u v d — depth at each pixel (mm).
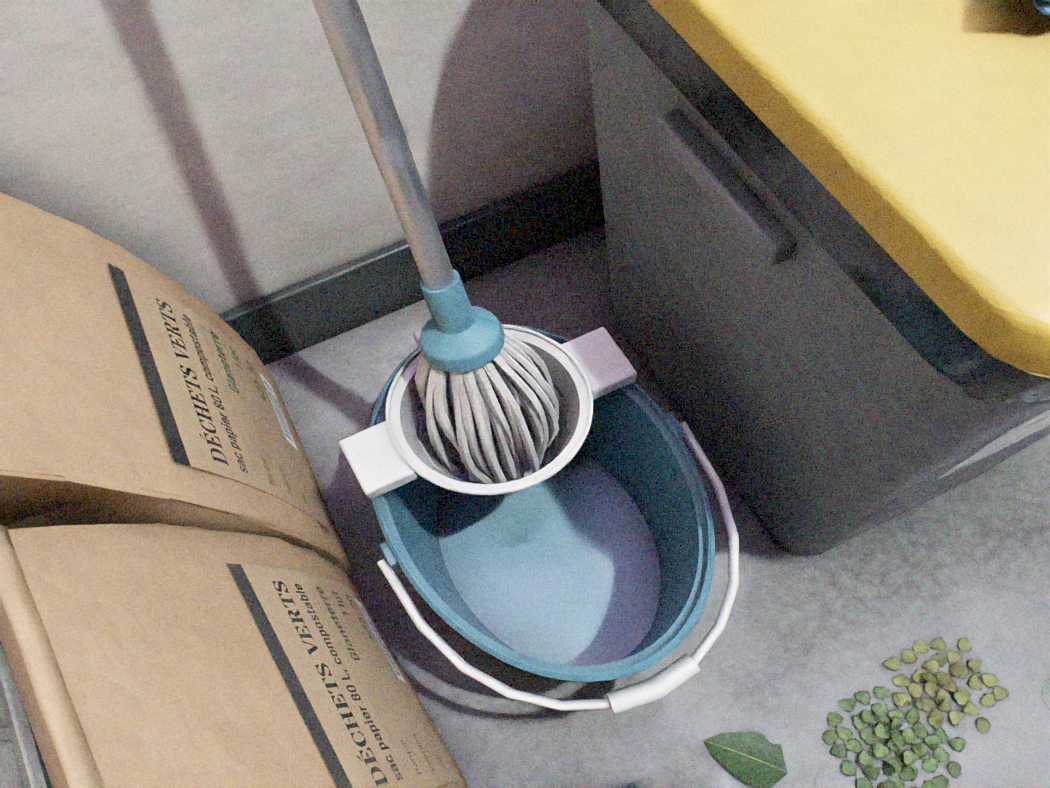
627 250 905
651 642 780
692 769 890
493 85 898
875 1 462
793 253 574
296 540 836
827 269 544
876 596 956
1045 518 984
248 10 705
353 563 1007
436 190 1001
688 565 794
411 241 635
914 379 519
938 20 451
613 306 1089
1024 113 422
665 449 810
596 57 702
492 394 740
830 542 900
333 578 873
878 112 434
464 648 957
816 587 964
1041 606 942
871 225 440
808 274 570
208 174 833
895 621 943
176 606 621
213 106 769
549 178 1076
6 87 671
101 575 590
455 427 792
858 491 706
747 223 572
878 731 889
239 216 899
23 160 732
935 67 439
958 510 994
